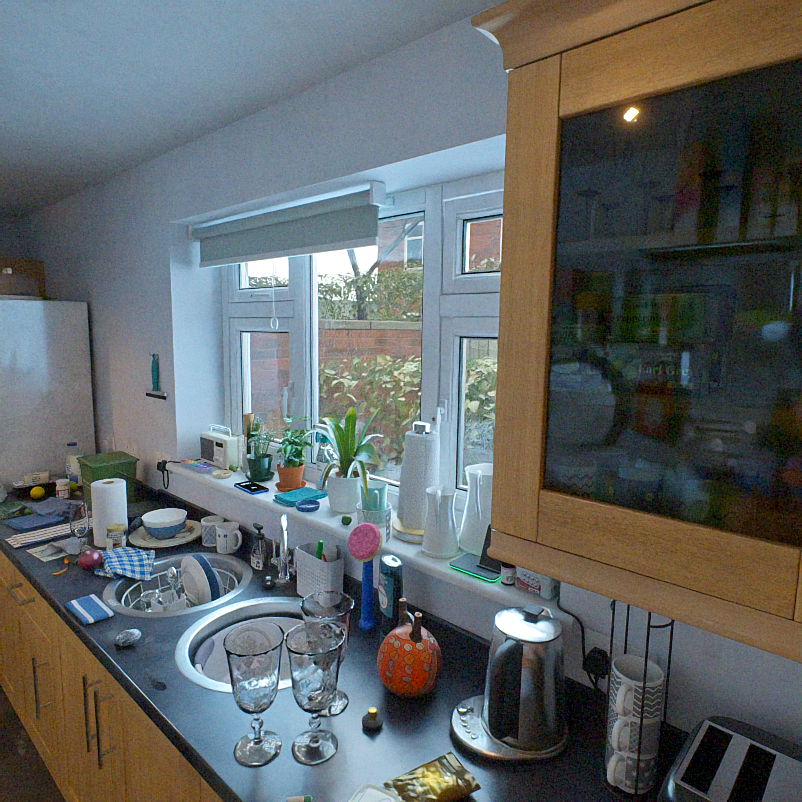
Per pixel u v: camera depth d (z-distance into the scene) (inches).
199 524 86.22
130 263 99.66
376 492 63.07
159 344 94.44
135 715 51.53
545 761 40.86
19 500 100.14
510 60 31.90
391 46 53.15
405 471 61.59
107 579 69.60
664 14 26.34
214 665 58.75
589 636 44.75
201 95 65.08
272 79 60.61
